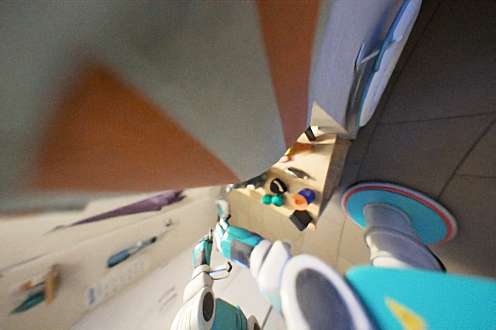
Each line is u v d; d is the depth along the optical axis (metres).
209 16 0.063
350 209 0.929
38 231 1.298
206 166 0.100
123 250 1.656
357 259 1.082
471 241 0.784
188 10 0.057
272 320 1.584
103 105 0.051
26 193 0.062
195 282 0.299
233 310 0.331
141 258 1.832
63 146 0.054
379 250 0.497
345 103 0.381
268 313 1.648
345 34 0.219
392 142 0.865
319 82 0.193
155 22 0.051
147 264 1.906
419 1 0.338
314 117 0.308
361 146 0.956
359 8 0.231
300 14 0.097
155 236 1.828
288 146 0.184
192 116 0.070
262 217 1.797
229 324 0.304
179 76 0.059
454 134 0.756
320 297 0.101
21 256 1.298
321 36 0.117
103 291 1.680
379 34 0.433
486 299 0.096
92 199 0.081
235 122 0.092
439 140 0.778
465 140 0.744
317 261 0.119
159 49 0.053
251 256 0.156
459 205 0.778
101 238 1.516
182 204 2.045
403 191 0.789
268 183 0.627
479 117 0.725
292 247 1.497
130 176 0.074
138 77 0.052
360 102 0.369
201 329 0.246
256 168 0.154
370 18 0.299
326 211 1.176
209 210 2.470
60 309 1.524
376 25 0.362
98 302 1.685
